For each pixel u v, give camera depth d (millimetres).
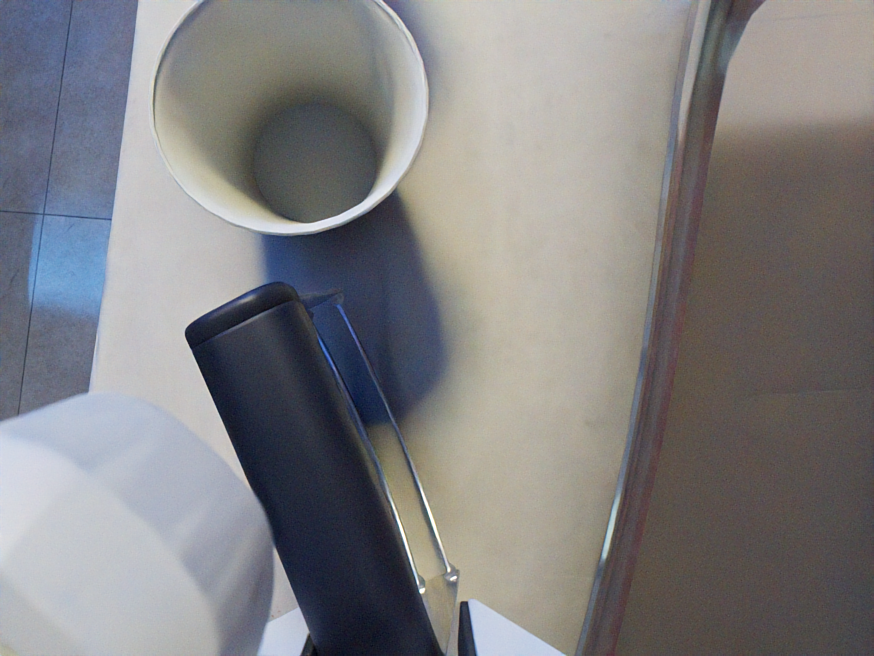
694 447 151
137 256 253
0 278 1367
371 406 209
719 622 149
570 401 172
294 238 222
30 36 1320
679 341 152
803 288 140
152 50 247
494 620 108
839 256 137
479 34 182
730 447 147
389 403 205
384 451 206
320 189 212
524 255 180
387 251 205
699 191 149
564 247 172
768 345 143
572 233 170
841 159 136
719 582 149
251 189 213
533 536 177
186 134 176
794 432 141
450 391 194
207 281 239
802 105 139
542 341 177
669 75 154
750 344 144
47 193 1305
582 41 165
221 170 193
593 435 168
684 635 152
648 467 156
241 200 189
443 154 193
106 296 262
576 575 169
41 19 1305
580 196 168
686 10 151
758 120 143
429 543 197
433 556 196
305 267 220
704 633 150
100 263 1248
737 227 145
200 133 184
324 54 175
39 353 1322
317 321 218
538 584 176
